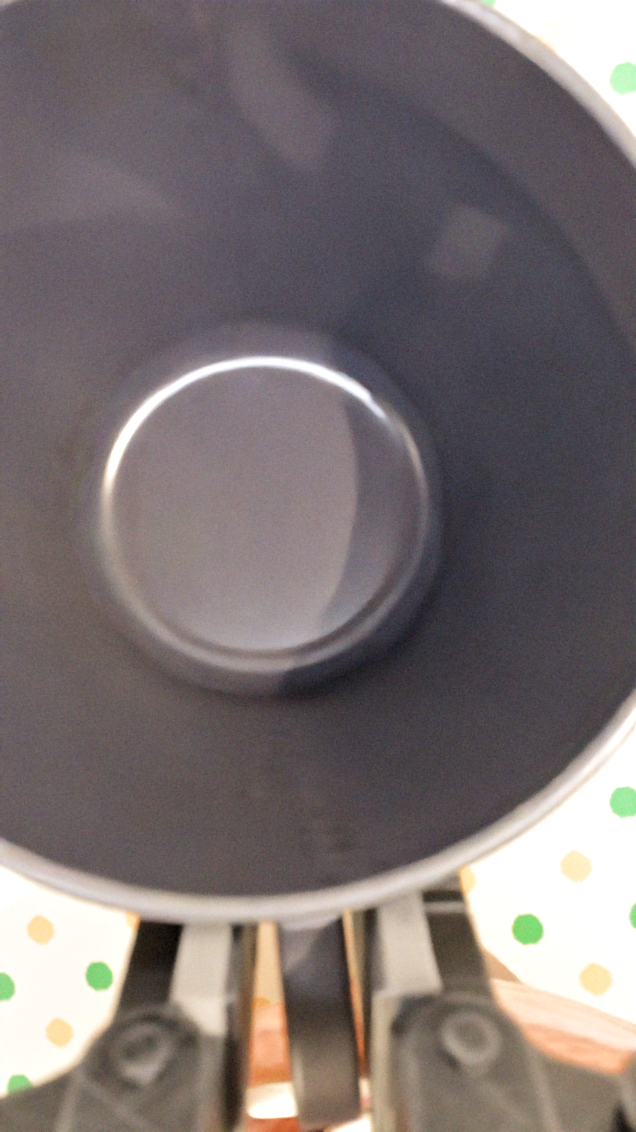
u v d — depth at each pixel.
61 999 0.362
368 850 0.092
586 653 0.103
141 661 0.157
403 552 0.173
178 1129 0.063
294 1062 0.087
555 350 0.123
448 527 0.167
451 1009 0.074
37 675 0.121
